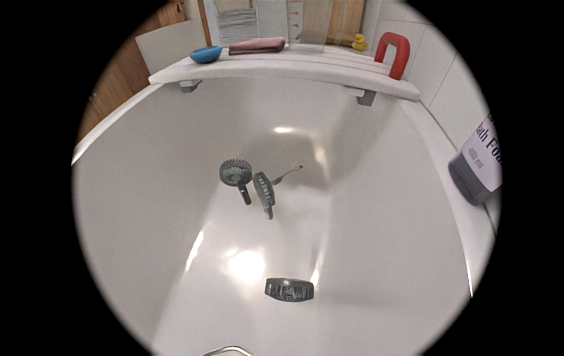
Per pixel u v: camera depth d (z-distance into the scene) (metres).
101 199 0.230
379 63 0.340
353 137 0.519
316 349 0.309
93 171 0.209
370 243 0.280
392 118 0.276
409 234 0.180
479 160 0.099
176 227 0.454
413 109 0.233
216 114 0.583
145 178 0.341
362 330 0.206
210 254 0.483
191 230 0.507
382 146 0.308
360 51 0.557
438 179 0.149
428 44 0.212
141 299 0.310
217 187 0.627
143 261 0.335
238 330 0.357
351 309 0.265
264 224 0.553
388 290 0.187
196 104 0.472
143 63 1.374
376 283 0.221
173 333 0.327
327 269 0.436
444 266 0.113
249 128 0.798
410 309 0.134
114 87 1.020
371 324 0.192
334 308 0.330
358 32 0.801
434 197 0.150
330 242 0.483
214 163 0.619
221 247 0.500
